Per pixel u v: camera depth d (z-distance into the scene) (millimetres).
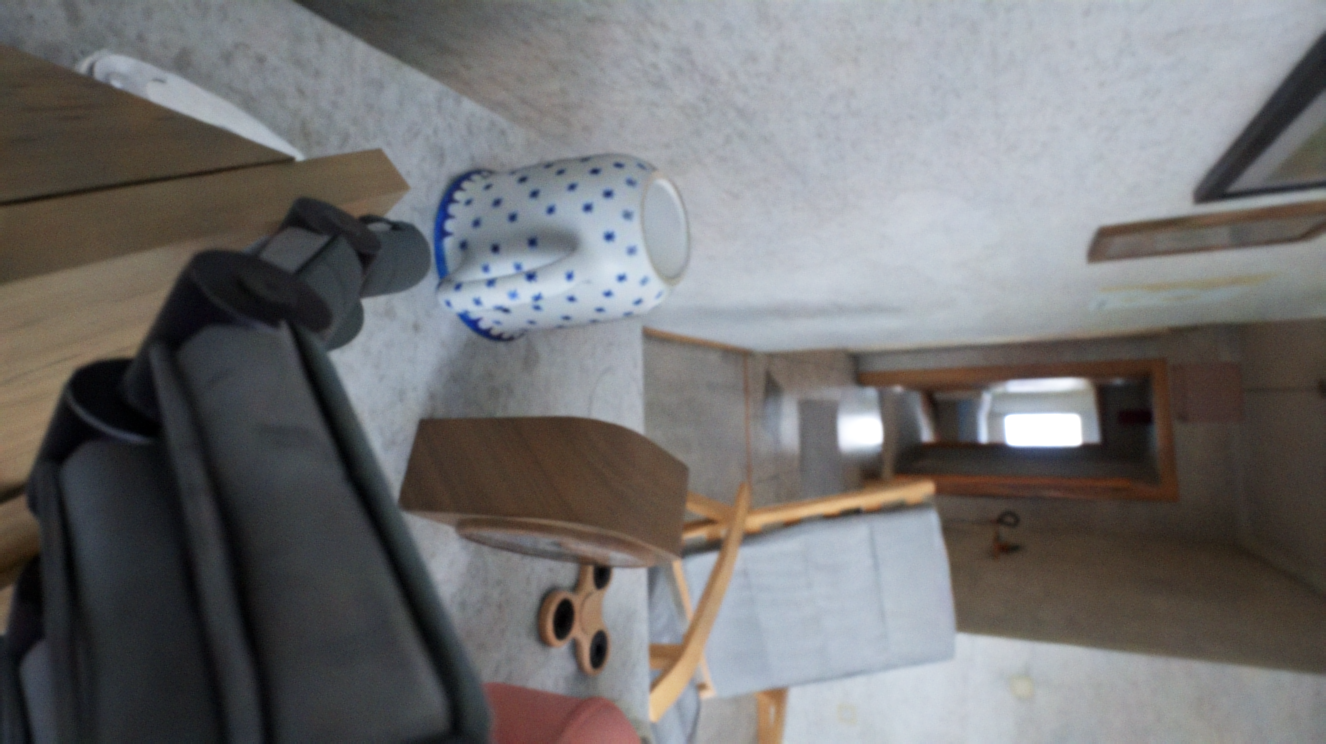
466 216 323
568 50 581
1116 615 3169
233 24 247
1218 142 819
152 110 161
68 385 77
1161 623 3040
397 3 510
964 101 694
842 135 774
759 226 1146
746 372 3492
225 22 245
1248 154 804
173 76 221
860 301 1967
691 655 1383
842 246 1299
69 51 203
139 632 62
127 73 208
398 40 560
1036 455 9011
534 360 390
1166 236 1217
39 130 136
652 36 562
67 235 100
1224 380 3520
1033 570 4069
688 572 1825
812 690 3232
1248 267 1590
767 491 3672
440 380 325
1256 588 3574
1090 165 888
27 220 97
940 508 5620
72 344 122
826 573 1810
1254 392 4500
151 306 128
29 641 80
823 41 575
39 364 121
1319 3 536
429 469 292
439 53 581
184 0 233
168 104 219
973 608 3329
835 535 1769
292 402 64
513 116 706
